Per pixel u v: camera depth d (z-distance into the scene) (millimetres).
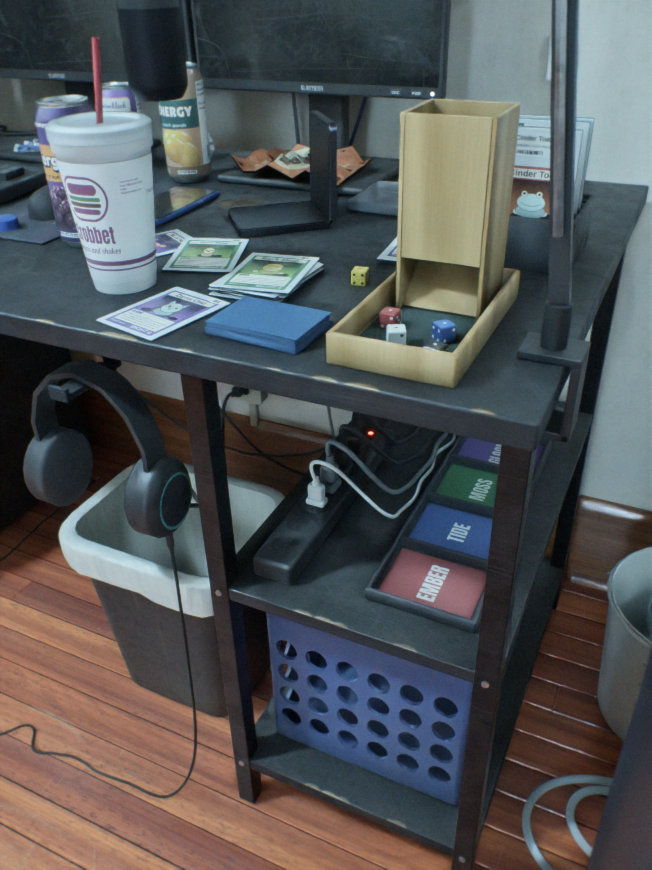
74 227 870
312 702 1119
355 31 1026
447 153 616
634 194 1031
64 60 1247
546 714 1218
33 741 1192
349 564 907
